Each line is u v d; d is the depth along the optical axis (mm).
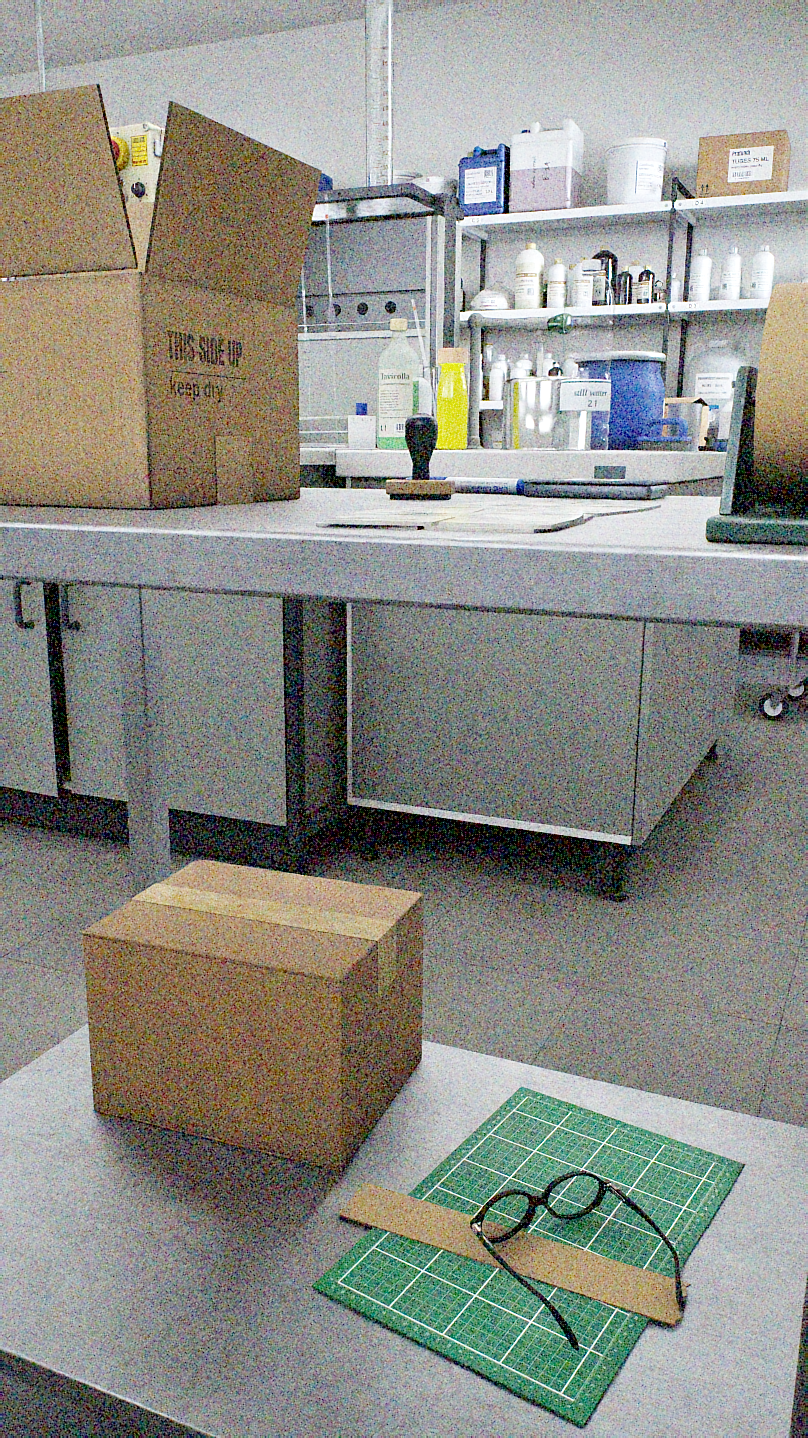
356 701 2468
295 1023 1047
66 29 5932
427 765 2432
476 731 2368
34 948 2100
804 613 488
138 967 1099
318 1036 1041
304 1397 815
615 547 516
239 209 800
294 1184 1050
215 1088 1098
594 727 2261
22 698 2557
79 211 727
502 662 2310
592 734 2266
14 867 2503
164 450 773
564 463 2139
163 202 727
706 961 2064
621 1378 833
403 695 2419
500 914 2267
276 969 1041
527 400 2270
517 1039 1787
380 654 2420
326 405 2919
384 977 1123
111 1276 932
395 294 2777
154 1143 1111
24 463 802
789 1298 913
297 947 1081
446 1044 1770
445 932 2181
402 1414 801
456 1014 1865
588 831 2315
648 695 2204
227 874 1265
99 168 707
